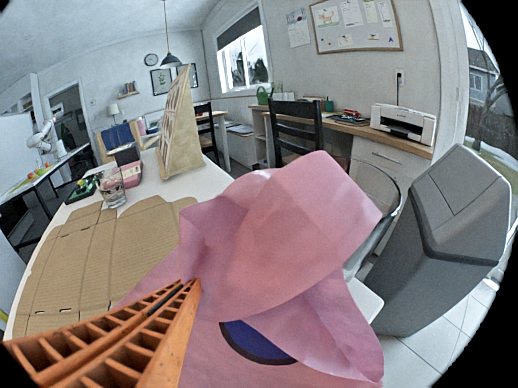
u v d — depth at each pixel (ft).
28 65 3.617
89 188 1.608
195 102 11.930
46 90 6.142
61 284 0.531
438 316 0.608
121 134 3.086
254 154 7.149
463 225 0.475
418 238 0.989
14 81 3.584
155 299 0.202
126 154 2.201
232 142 7.954
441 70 1.199
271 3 4.201
